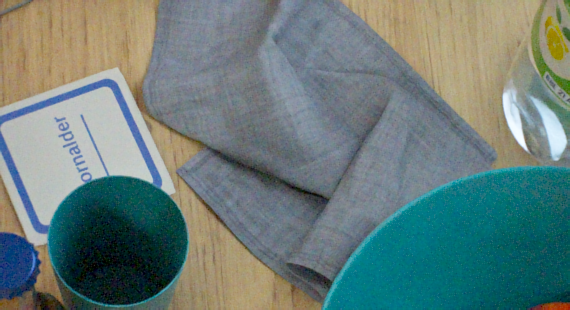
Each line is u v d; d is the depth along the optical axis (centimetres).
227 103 96.1
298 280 94.0
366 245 84.9
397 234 86.5
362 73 100.4
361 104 98.2
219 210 95.2
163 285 91.1
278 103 94.7
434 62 101.4
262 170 95.8
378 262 86.4
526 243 91.2
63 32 99.2
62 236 84.9
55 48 98.7
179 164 96.4
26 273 68.3
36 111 96.6
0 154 95.1
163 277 90.6
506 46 102.6
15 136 95.7
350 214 93.2
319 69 100.1
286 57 100.2
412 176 95.7
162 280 91.0
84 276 92.3
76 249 88.4
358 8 102.5
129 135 96.6
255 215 95.4
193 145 97.1
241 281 93.8
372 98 97.8
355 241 92.8
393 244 86.7
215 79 96.0
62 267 87.1
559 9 87.4
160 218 85.8
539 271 92.0
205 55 99.2
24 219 93.6
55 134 96.1
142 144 96.5
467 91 100.9
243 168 96.6
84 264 91.0
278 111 94.7
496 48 102.4
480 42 102.5
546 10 89.8
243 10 101.0
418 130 96.7
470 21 103.0
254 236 94.9
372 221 93.3
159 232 87.2
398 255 87.4
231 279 93.7
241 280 93.8
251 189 96.1
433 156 97.1
